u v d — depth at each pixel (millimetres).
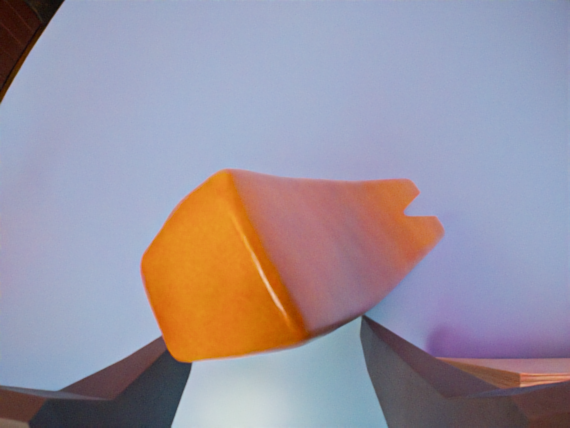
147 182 242
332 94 260
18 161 257
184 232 82
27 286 220
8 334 208
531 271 209
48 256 227
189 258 80
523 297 204
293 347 71
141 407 74
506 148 241
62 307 214
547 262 210
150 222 232
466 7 296
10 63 1124
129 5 315
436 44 277
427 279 212
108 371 75
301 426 187
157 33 295
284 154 244
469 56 272
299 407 191
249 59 276
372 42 278
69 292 218
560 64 271
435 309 205
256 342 73
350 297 97
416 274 213
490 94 258
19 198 244
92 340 207
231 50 281
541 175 232
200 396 194
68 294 217
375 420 186
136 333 208
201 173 242
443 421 64
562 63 271
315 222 109
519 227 220
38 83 286
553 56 274
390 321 205
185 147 250
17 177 251
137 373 75
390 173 237
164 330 85
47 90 282
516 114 251
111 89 274
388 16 290
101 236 230
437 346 198
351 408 189
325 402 191
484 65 269
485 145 242
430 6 296
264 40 283
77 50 297
